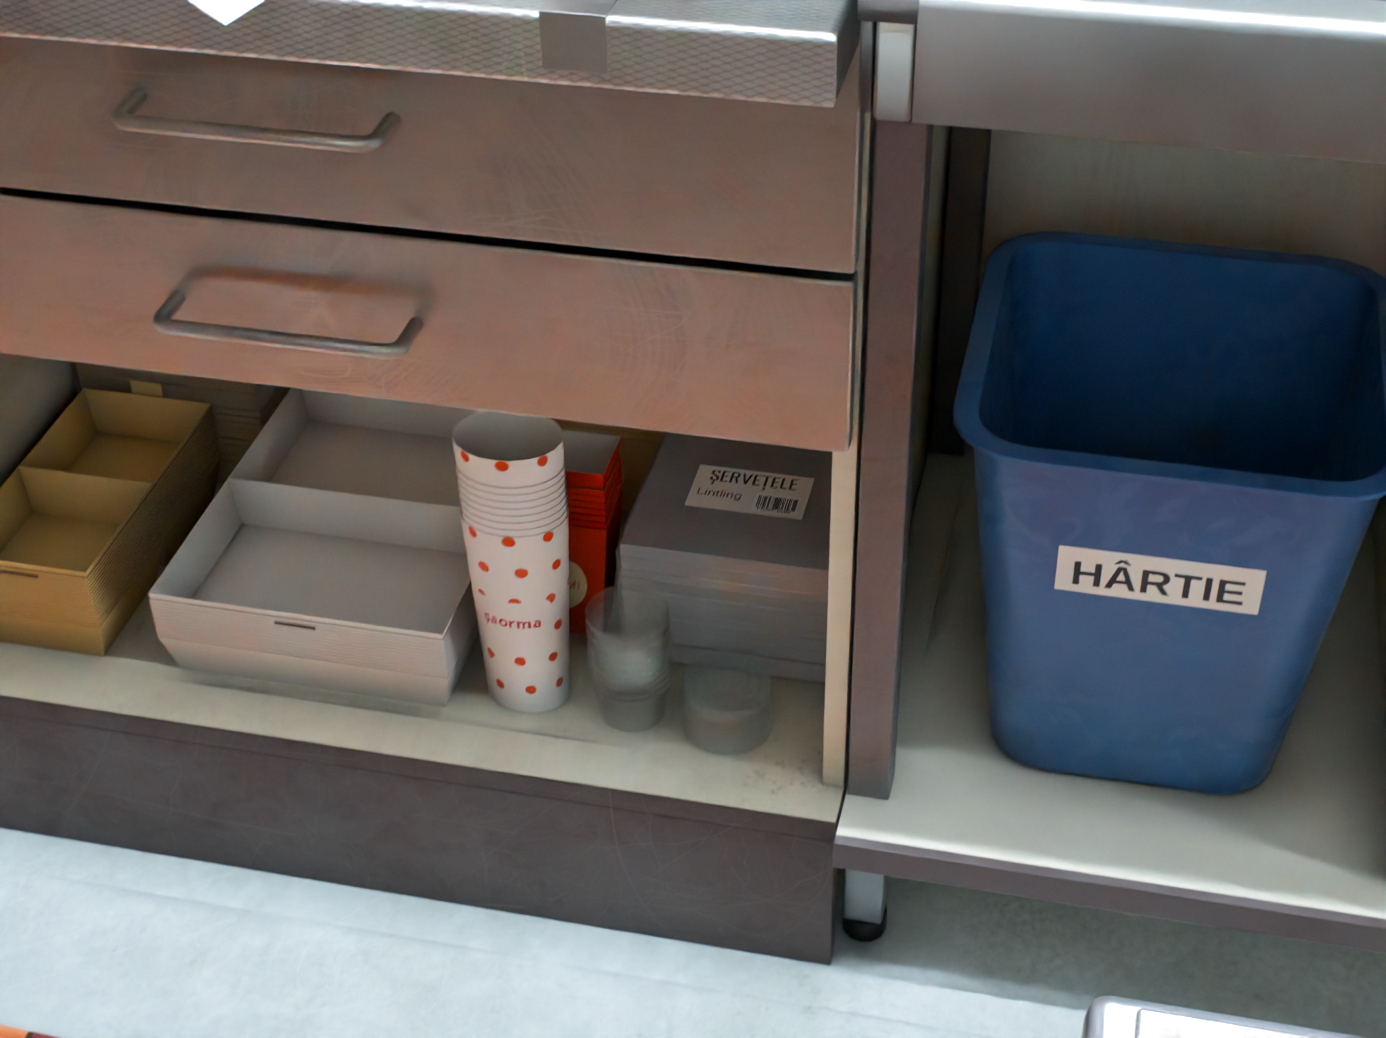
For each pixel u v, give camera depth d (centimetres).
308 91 120.4
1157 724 141.7
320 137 117.7
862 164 116.7
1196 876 139.6
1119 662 138.5
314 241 126.6
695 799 146.2
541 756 149.9
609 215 120.8
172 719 153.7
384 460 172.6
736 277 121.3
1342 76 94.9
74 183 128.1
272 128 118.4
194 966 154.1
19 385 166.1
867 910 153.0
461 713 153.7
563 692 153.8
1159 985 151.2
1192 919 139.0
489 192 121.7
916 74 99.6
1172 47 95.9
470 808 151.7
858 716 141.7
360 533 163.8
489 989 151.9
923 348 165.2
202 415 169.5
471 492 141.9
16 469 163.8
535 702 153.0
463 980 152.6
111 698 155.7
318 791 154.4
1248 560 129.9
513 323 126.9
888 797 145.7
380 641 150.5
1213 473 125.5
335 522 163.9
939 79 99.5
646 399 128.1
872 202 117.9
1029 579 135.3
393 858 157.1
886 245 119.3
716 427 128.1
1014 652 140.5
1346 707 152.8
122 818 161.6
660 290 123.1
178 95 122.5
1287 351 148.9
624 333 125.5
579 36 102.4
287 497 164.0
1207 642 135.4
